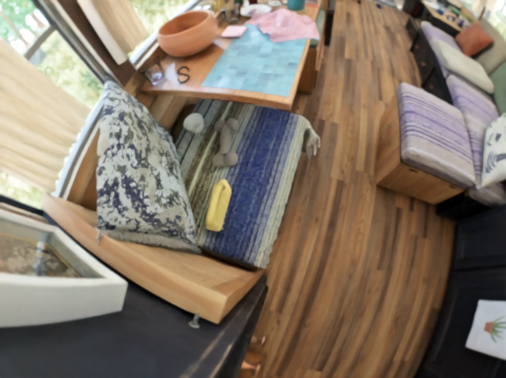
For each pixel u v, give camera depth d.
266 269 1.084
